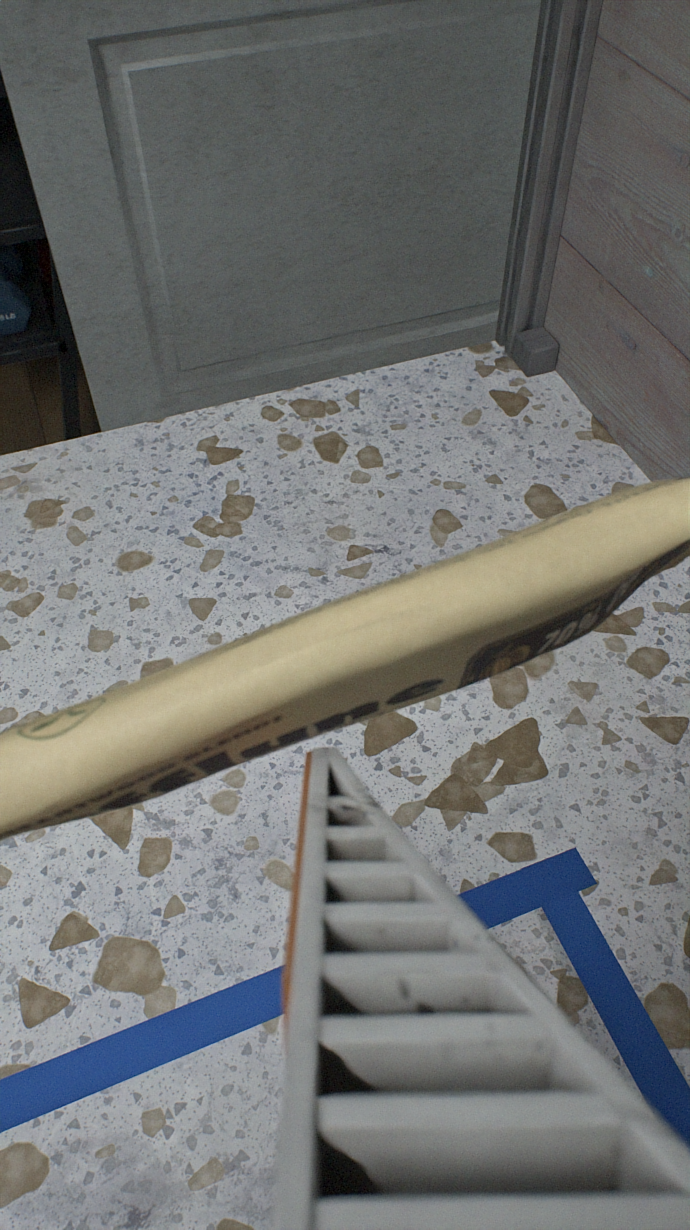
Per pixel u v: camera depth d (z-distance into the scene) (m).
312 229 1.519
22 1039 0.442
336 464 0.706
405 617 0.127
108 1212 0.397
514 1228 0.059
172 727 0.125
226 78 1.302
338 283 1.612
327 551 0.647
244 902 0.484
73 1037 0.442
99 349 1.540
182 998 0.454
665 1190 0.064
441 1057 0.077
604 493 0.683
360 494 0.685
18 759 0.124
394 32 1.337
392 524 0.664
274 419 0.742
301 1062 0.074
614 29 0.589
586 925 0.475
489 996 0.087
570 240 0.704
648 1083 0.427
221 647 0.138
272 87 1.333
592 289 0.694
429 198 1.554
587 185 0.663
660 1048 0.437
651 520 0.130
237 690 0.125
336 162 1.449
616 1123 0.068
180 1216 0.396
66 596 0.622
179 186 1.390
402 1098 0.070
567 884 0.489
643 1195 0.061
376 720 0.557
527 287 0.741
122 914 0.481
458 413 0.745
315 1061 0.074
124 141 1.324
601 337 0.700
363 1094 0.078
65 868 0.498
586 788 0.526
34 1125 0.419
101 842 0.507
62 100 1.247
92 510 0.676
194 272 1.501
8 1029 0.445
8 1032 0.444
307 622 0.128
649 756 0.539
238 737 0.135
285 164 1.423
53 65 1.214
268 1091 0.427
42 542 0.655
